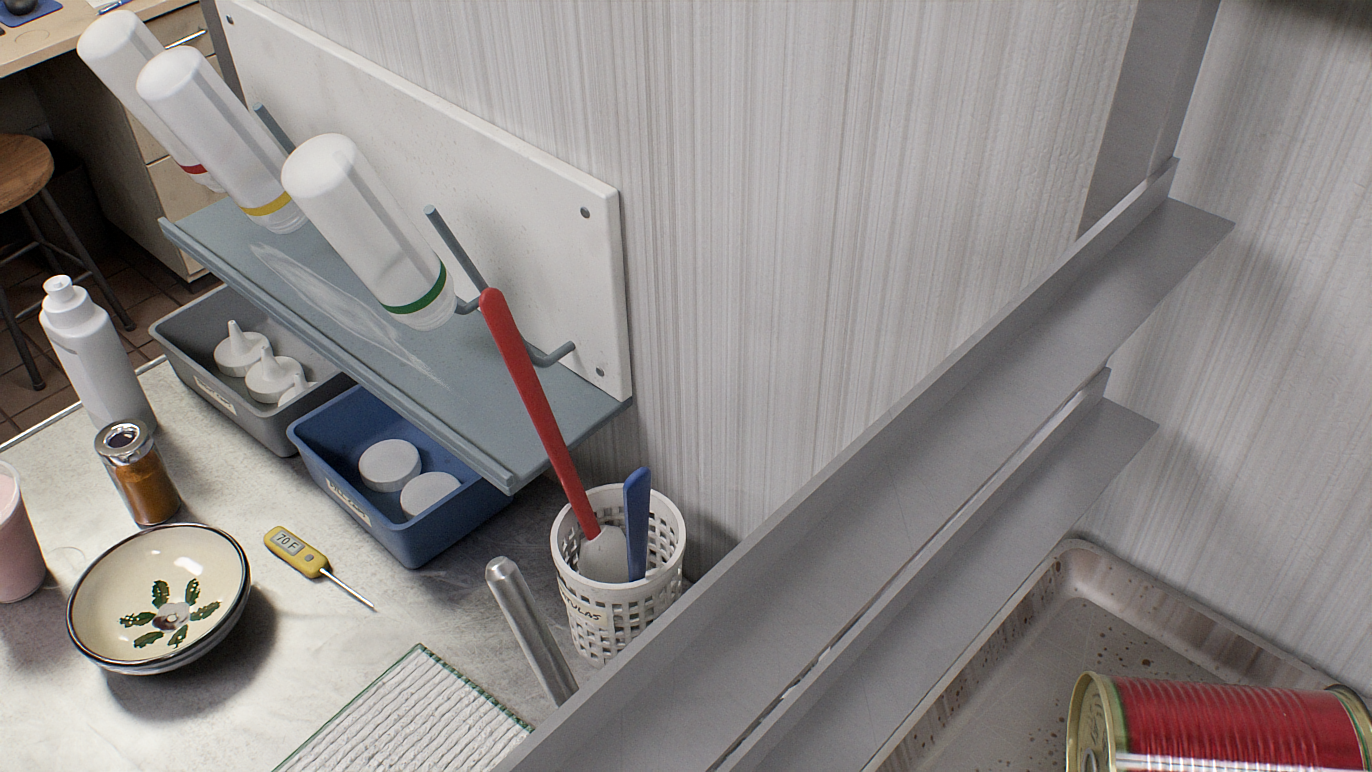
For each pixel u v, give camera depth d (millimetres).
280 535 1132
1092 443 588
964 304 693
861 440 392
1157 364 621
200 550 1105
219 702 1014
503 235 1005
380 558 1126
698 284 870
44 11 2384
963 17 591
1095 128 572
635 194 865
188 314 1304
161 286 2922
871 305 750
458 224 1051
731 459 969
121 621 1062
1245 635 621
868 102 663
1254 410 594
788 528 374
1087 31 549
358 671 1033
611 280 922
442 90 979
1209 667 632
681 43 745
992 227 649
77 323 1150
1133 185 509
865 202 706
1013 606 639
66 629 1075
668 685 347
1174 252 495
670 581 957
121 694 1022
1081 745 579
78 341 1145
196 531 1101
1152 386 630
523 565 1114
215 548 1100
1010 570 531
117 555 1085
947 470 408
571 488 972
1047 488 567
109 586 1077
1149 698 528
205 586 1091
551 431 944
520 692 1012
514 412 1013
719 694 345
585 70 829
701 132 777
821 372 823
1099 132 572
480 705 992
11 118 2877
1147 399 637
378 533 1113
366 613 1079
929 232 683
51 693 1025
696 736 335
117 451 1093
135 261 3002
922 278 706
